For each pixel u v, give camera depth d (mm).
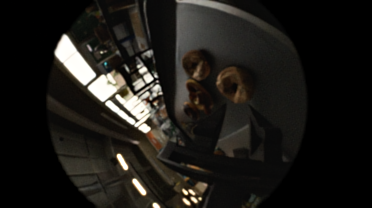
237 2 59
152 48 317
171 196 7518
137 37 1879
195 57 205
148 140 11240
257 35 87
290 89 83
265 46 87
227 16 101
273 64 92
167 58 375
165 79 522
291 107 91
